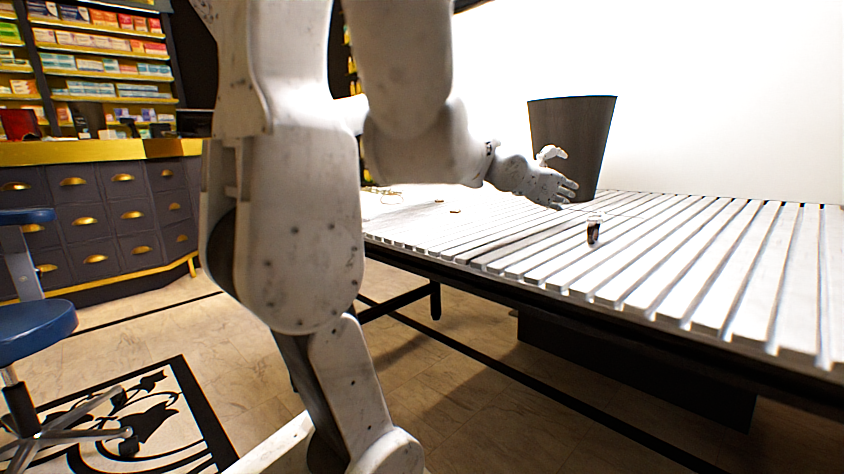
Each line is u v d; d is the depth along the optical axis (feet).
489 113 5.129
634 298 1.463
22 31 10.866
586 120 3.240
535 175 2.262
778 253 1.895
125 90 12.778
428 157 1.082
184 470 3.819
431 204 3.752
